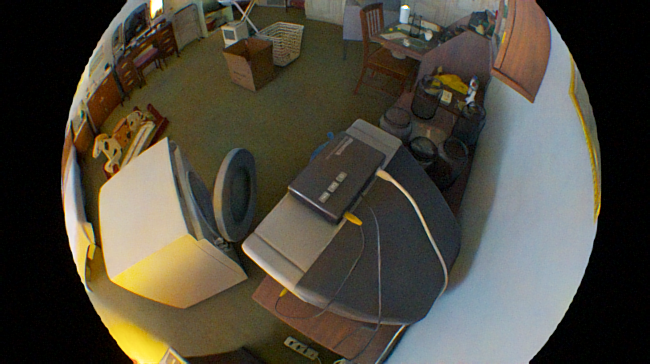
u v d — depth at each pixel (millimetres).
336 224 400
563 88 221
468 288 410
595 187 78
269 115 2124
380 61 1863
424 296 405
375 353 554
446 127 1029
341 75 2474
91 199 1565
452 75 1321
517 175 428
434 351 349
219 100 2268
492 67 444
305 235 400
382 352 555
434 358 325
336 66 2576
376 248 416
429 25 1774
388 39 1494
